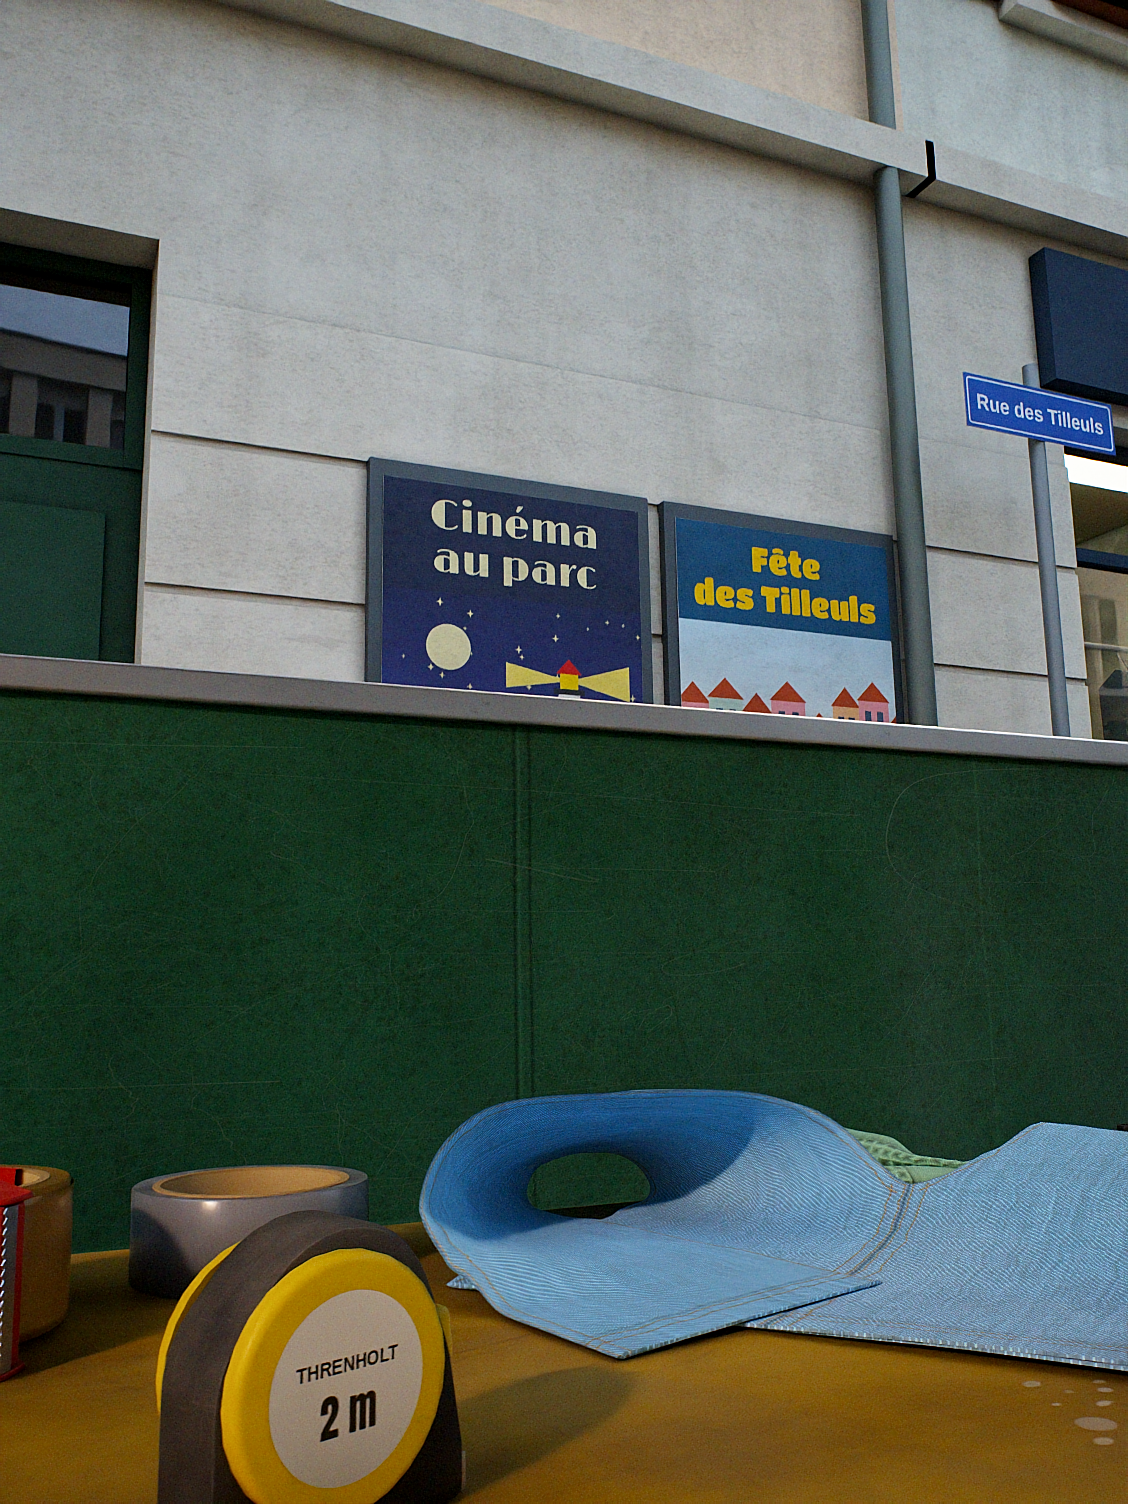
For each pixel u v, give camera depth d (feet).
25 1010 2.510
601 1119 2.019
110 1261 1.877
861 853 3.383
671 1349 1.391
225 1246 1.643
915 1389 1.240
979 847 3.573
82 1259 1.893
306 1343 0.896
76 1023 2.538
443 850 2.927
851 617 14.856
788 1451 1.085
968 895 3.538
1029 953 3.586
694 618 13.977
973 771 3.605
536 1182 2.888
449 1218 1.800
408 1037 2.826
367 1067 2.774
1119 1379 1.255
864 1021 3.296
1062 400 15.323
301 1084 2.717
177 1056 2.628
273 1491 0.867
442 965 2.884
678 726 3.205
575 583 13.447
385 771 2.905
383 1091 2.779
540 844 3.033
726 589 14.210
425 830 2.918
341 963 2.795
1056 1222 1.733
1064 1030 3.589
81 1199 2.488
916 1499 0.979
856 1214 1.913
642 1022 3.058
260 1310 0.887
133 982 2.605
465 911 2.926
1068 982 3.622
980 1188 1.864
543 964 2.987
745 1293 1.555
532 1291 1.568
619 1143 2.256
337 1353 0.912
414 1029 2.835
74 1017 2.539
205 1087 2.643
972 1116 3.419
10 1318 1.325
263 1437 0.866
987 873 3.574
